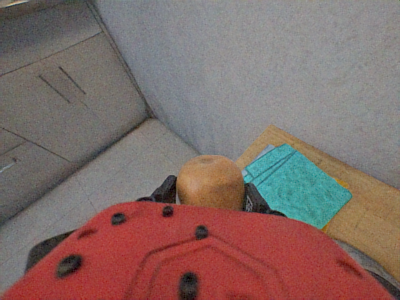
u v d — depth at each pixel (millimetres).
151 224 62
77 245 53
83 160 1358
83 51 930
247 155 448
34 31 788
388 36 244
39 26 790
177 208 73
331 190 348
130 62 1058
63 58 891
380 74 271
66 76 938
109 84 1112
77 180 1317
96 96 1097
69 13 827
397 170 352
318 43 296
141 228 59
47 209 1224
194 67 600
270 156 417
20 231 1170
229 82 520
